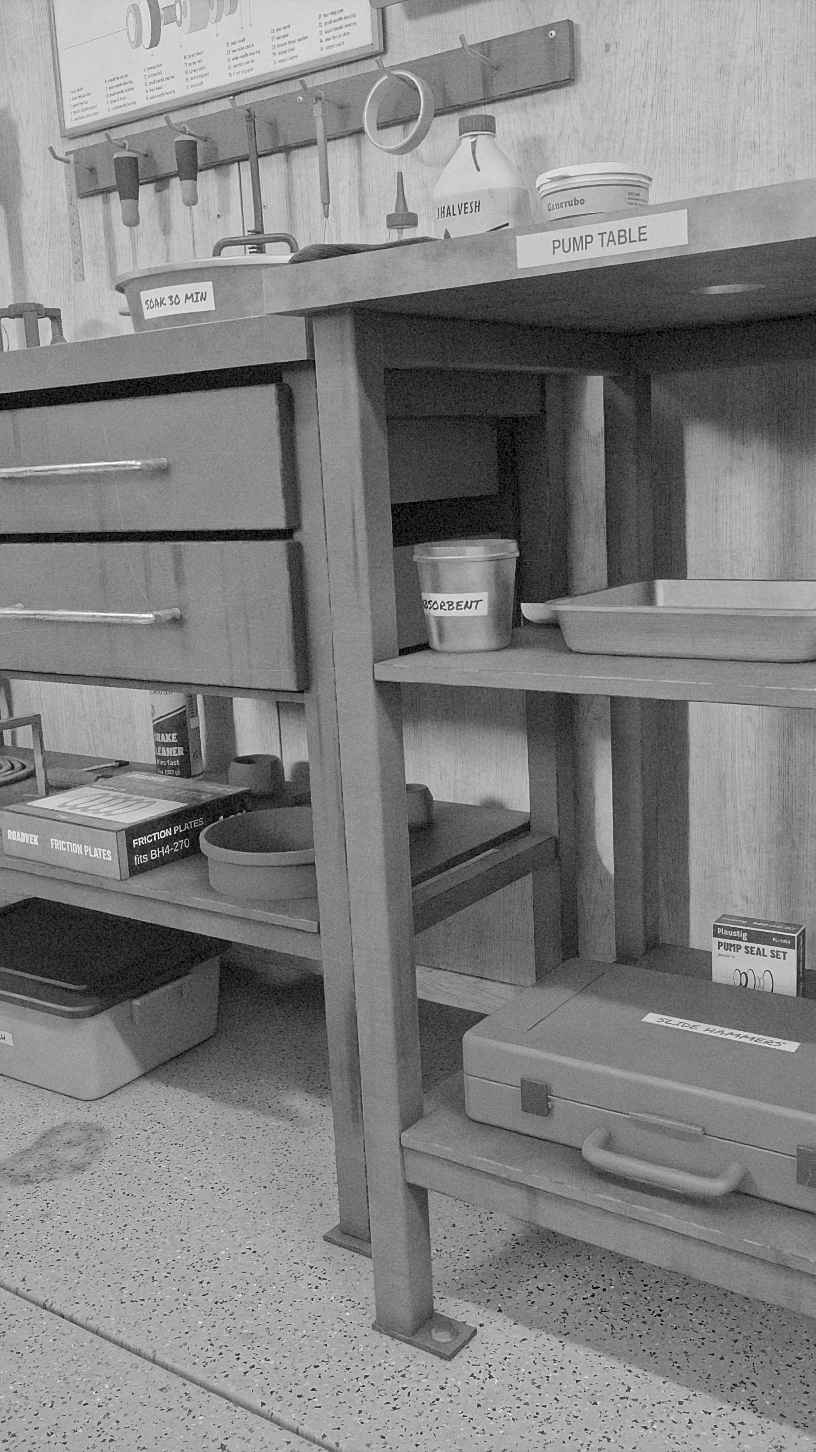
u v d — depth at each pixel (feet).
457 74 4.911
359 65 5.215
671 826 5.051
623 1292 4.014
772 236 2.570
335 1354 3.804
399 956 3.642
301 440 3.836
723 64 4.406
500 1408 3.554
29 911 6.475
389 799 3.551
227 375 4.300
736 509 4.668
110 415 4.185
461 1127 3.714
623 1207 3.306
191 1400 3.647
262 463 3.860
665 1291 4.009
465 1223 4.419
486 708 5.440
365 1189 4.260
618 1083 3.439
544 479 4.849
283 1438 3.486
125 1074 5.520
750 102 4.379
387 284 3.100
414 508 5.165
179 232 5.913
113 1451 3.472
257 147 5.503
